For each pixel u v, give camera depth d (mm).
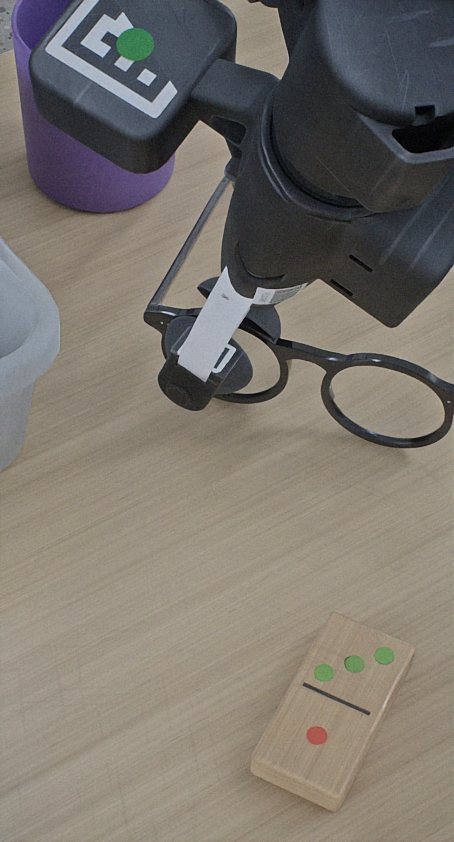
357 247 456
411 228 448
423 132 393
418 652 612
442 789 577
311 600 625
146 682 600
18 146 781
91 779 574
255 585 628
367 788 576
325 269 482
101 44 474
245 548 639
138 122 466
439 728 592
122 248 740
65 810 566
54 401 682
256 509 651
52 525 642
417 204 420
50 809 566
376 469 666
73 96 468
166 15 477
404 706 597
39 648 607
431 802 574
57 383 688
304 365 700
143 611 619
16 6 711
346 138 399
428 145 404
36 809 566
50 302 609
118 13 477
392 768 581
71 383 689
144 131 465
